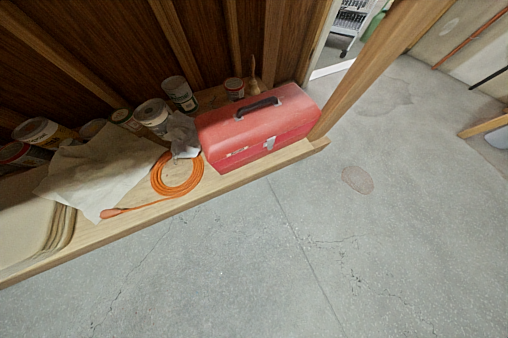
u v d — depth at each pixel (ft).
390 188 1.901
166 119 1.394
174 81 1.549
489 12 2.442
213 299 1.401
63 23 1.206
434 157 2.111
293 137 1.358
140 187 1.350
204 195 1.295
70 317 1.356
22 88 1.437
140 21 1.393
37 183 1.193
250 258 1.562
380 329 1.260
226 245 1.632
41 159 1.450
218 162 1.066
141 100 2.079
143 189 1.339
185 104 1.674
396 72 3.222
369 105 2.710
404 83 3.014
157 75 1.881
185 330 1.296
